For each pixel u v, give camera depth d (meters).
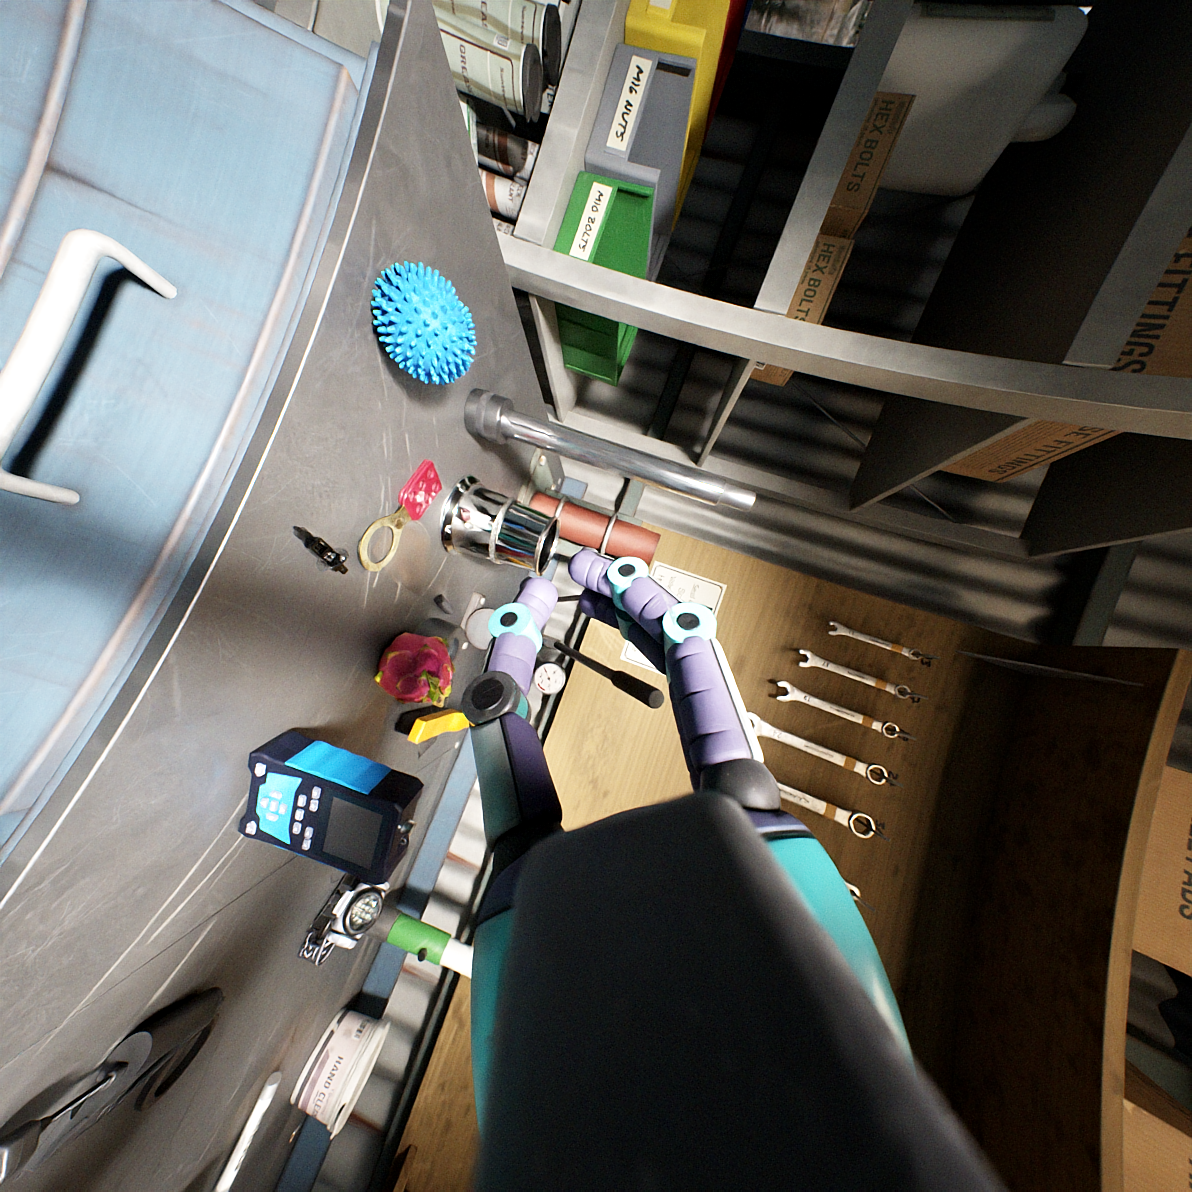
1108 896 0.672
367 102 0.277
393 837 0.333
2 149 0.312
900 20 0.562
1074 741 0.753
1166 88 0.623
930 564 0.974
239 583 0.273
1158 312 0.602
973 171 0.699
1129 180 0.596
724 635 0.887
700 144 0.840
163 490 0.287
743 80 1.056
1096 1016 0.660
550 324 0.695
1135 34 0.738
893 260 1.036
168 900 0.329
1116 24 0.797
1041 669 0.785
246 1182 0.713
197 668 0.270
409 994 0.948
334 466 0.309
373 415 0.329
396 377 0.340
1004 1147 0.725
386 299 0.282
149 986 0.351
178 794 0.296
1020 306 0.659
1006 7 0.673
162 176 0.307
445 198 0.338
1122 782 0.690
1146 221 0.521
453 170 0.339
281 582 0.301
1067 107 0.665
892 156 0.705
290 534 0.294
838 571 0.985
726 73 0.863
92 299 0.302
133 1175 0.445
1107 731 0.722
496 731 0.110
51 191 0.309
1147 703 0.697
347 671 0.412
